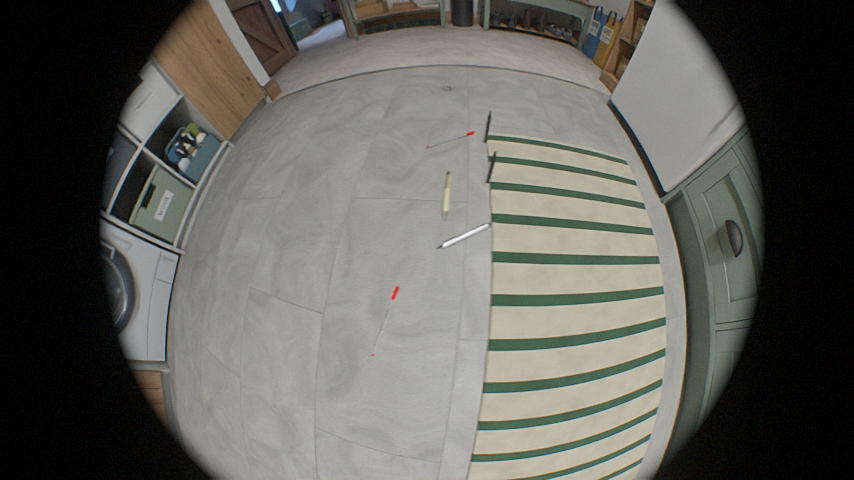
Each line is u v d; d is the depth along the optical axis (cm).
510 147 50.7
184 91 31.0
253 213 51.4
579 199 42.7
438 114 59.4
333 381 31.5
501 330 33.5
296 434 25.0
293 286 40.5
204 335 34.7
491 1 98.8
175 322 35.8
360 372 32.4
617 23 46.7
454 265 39.9
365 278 40.2
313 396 29.9
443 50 87.6
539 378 28.6
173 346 30.9
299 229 46.7
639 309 29.8
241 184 59.0
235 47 46.8
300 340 35.3
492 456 22.3
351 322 36.7
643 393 20.5
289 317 37.5
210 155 60.4
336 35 163.6
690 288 26.5
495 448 23.2
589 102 61.6
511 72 71.7
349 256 42.5
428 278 39.3
